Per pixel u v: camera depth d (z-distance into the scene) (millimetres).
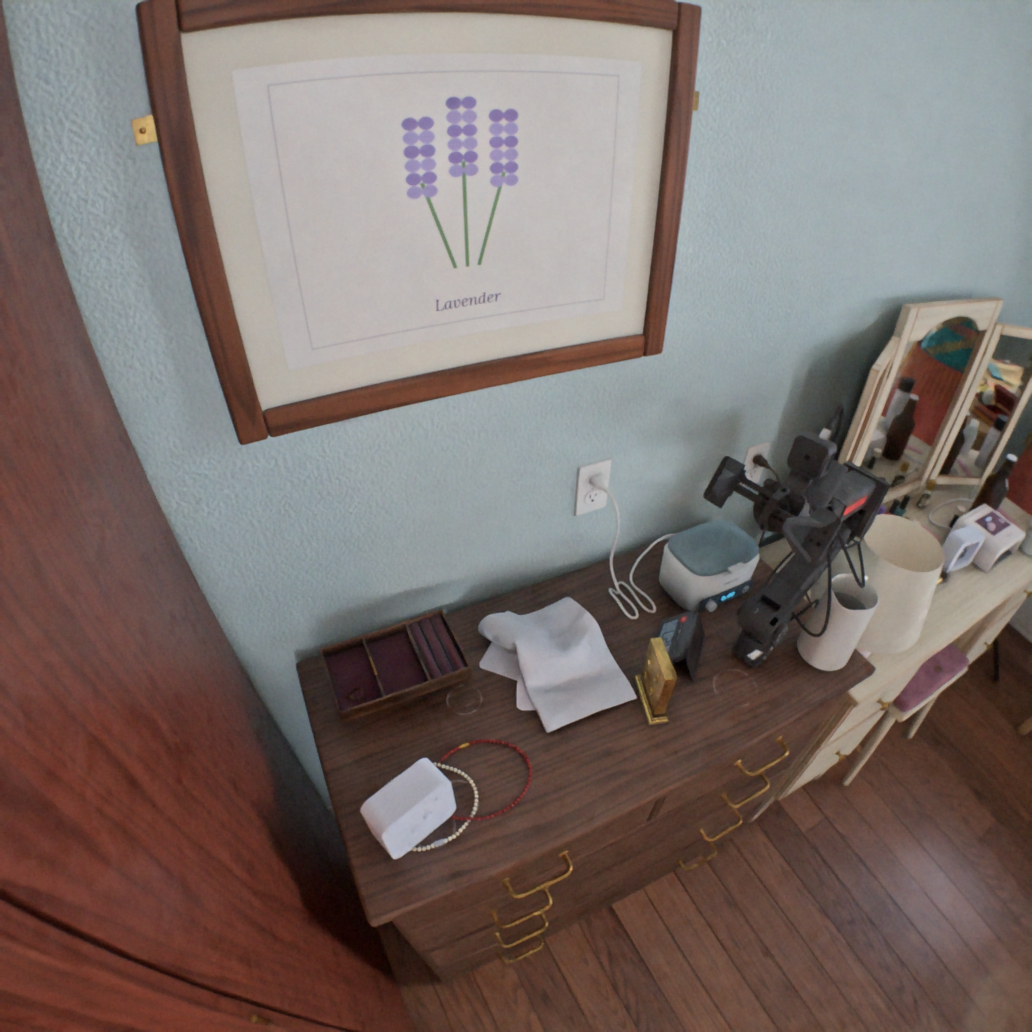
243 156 525
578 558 1199
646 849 1097
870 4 672
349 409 753
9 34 346
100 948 240
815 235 935
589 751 868
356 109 543
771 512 657
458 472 929
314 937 694
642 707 928
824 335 1109
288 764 1050
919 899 1390
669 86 655
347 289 666
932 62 781
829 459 657
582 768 847
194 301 605
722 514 1336
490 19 531
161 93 442
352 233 627
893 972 1242
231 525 805
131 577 518
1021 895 1335
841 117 796
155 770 419
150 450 685
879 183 917
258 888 558
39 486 359
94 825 290
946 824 1558
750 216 855
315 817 1121
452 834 768
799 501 654
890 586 984
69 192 472
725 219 841
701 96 694
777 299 993
